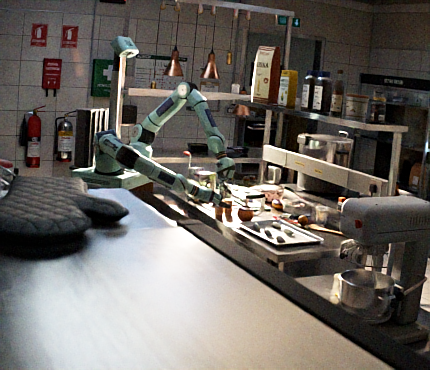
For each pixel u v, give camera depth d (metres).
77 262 0.617
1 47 5.452
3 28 5.422
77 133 3.330
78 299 0.521
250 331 0.496
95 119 3.361
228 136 6.915
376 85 7.613
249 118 9.015
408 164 6.746
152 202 0.943
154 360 0.427
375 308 2.523
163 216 0.864
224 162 3.335
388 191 3.029
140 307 0.521
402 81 6.558
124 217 0.820
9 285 0.528
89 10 5.835
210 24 6.538
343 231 2.569
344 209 2.558
